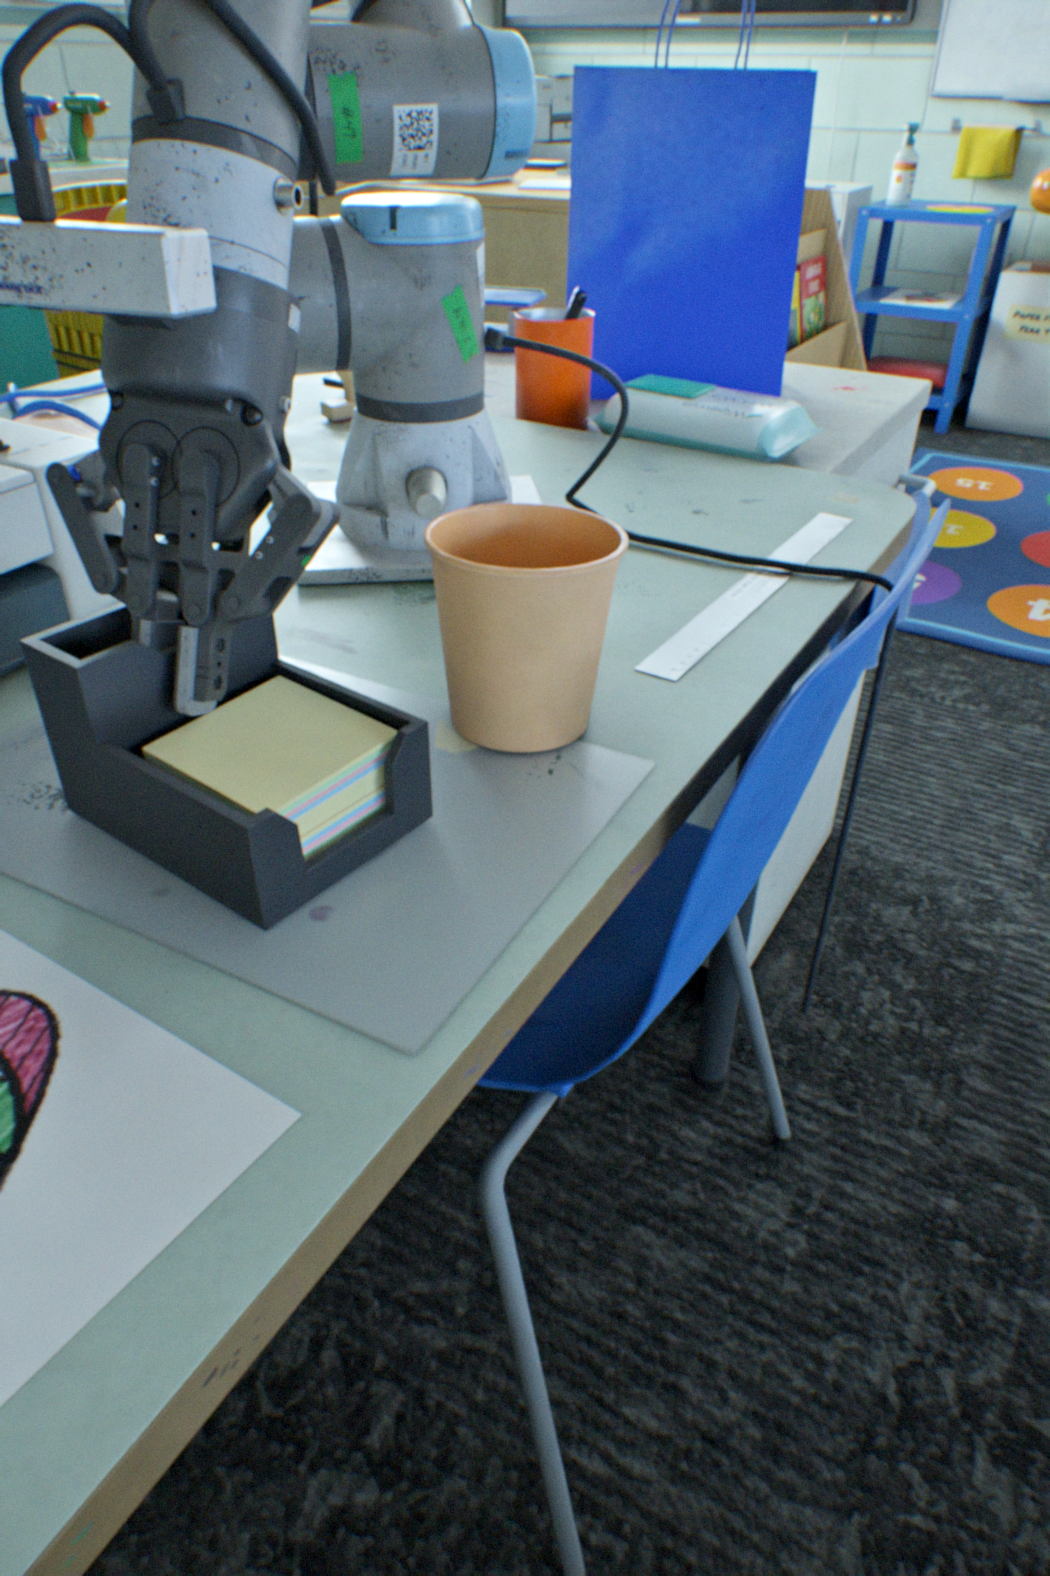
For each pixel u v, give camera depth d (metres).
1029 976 1.376
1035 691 2.008
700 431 0.961
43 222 0.355
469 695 0.521
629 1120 1.182
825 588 0.710
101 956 0.412
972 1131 1.174
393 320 0.657
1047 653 2.118
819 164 3.604
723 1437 0.909
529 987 0.411
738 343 1.150
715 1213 1.087
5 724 0.555
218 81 0.384
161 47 0.384
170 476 0.433
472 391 0.706
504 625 0.487
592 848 0.471
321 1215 0.320
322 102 0.473
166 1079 0.361
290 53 0.399
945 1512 0.863
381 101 0.481
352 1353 0.965
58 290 0.354
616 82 1.043
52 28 0.340
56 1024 0.382
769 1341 0.978
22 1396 0.276
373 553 0.723
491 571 0.469
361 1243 1.056
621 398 0.717
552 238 2.369
